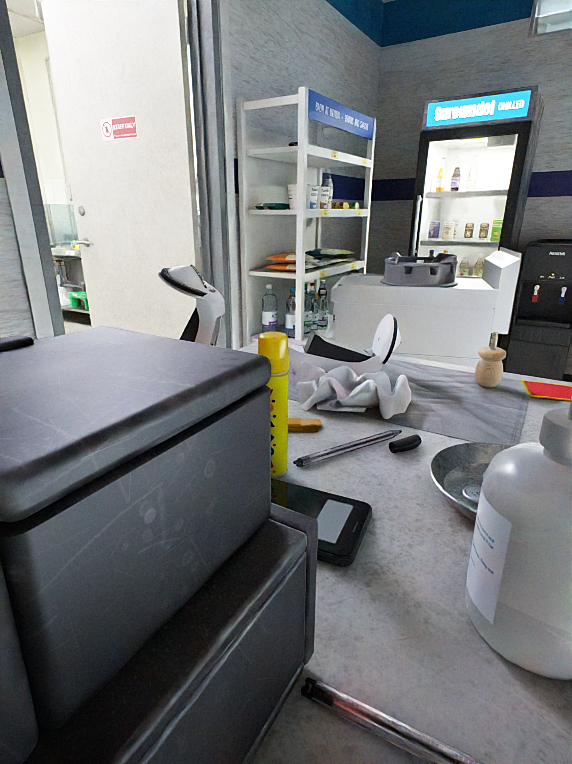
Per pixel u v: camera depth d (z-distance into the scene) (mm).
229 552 197
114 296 2518
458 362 1927
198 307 604
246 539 208
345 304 1962
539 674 251
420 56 3072
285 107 2341
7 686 117
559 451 233
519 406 595
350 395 566
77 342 217
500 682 249
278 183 2356
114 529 138
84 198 2415
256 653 191
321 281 2783
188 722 155
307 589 231
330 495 393
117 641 148
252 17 2016
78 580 130
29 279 1364
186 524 167
